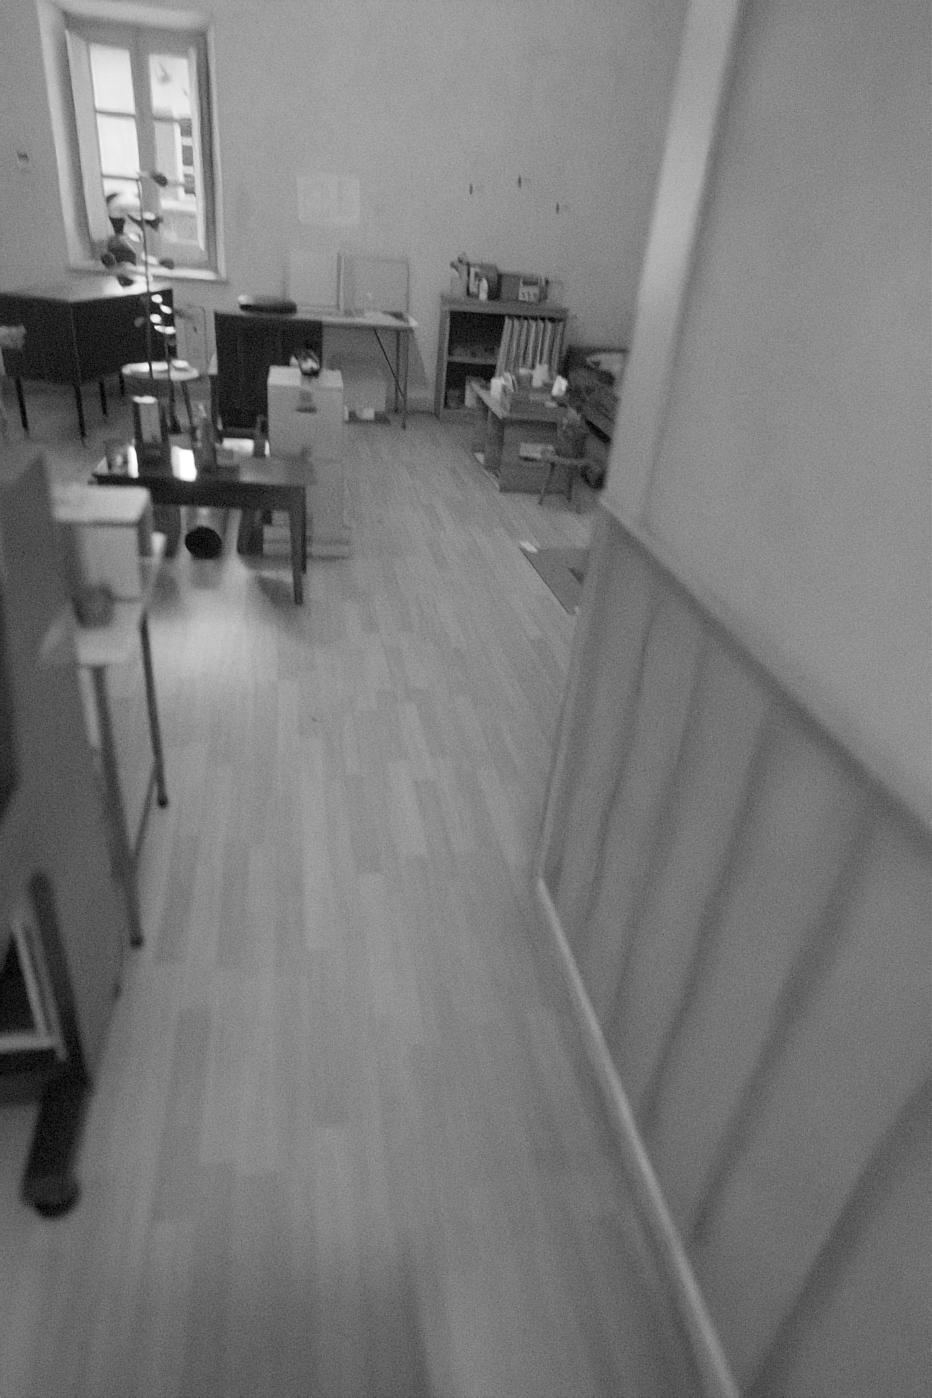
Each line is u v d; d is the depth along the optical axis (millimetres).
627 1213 1465
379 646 3199
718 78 1186
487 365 6596
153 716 2144
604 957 1667
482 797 2448
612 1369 1265
